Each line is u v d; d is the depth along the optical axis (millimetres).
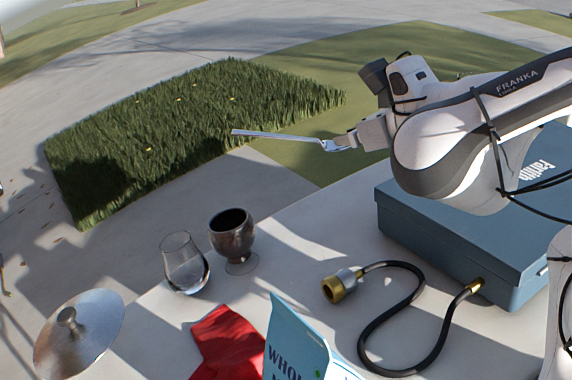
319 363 337
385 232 786
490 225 694
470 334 685
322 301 691
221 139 2219
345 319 674
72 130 2356
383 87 518
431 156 412
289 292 695
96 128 2334
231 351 599
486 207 523
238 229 662
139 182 1964
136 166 2001
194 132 2350
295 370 355
